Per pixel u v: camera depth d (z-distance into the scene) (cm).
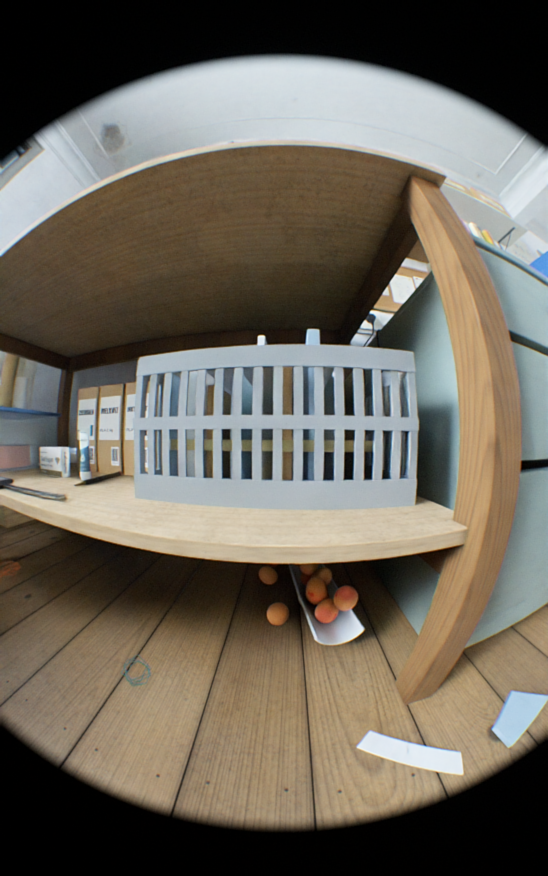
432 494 32.5
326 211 22.6
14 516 49.4
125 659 19.9
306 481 24.3
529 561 16.2
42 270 21.7
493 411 13.2
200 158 11.9
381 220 22.7
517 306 15.8
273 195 19.8
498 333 13.0
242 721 13.5
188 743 8.8
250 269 38.3
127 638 24.6
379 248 29.5
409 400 23.7
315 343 27.0
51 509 16.3
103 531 15.7
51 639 16.7
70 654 15.9
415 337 35.9
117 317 49.4
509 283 15.7
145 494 25.3
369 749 8.0
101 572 42.3
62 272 25.1
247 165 14.2
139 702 13.0
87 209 14.1
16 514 50.6
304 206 21.9
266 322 62.9
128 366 75.8
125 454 41.1
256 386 24.5
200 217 22.9
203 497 24.9
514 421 13.1
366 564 56.4
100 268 28.7
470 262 12.9
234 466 24.7
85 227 17.4
